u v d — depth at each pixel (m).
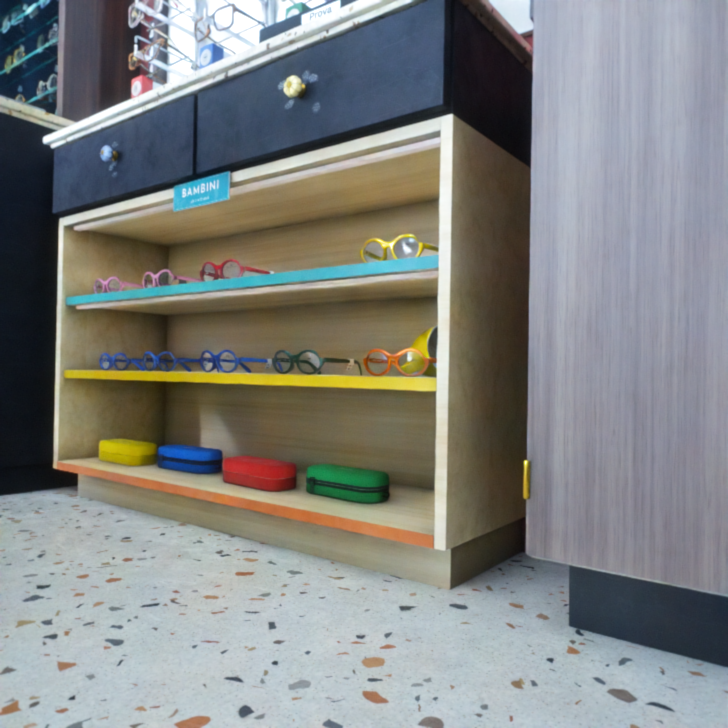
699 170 0.625
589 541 0.682
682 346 0.631
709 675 0.643
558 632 0.745
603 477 0.675
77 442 1.491
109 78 1.729
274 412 1.436
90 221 1.416
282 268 1.431
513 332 1.002
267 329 1.456
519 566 1.001
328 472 1.086
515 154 1.003
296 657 0.667
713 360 0.614
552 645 0.709
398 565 0.937
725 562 0.604
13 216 1.474
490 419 0.937
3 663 0.641
